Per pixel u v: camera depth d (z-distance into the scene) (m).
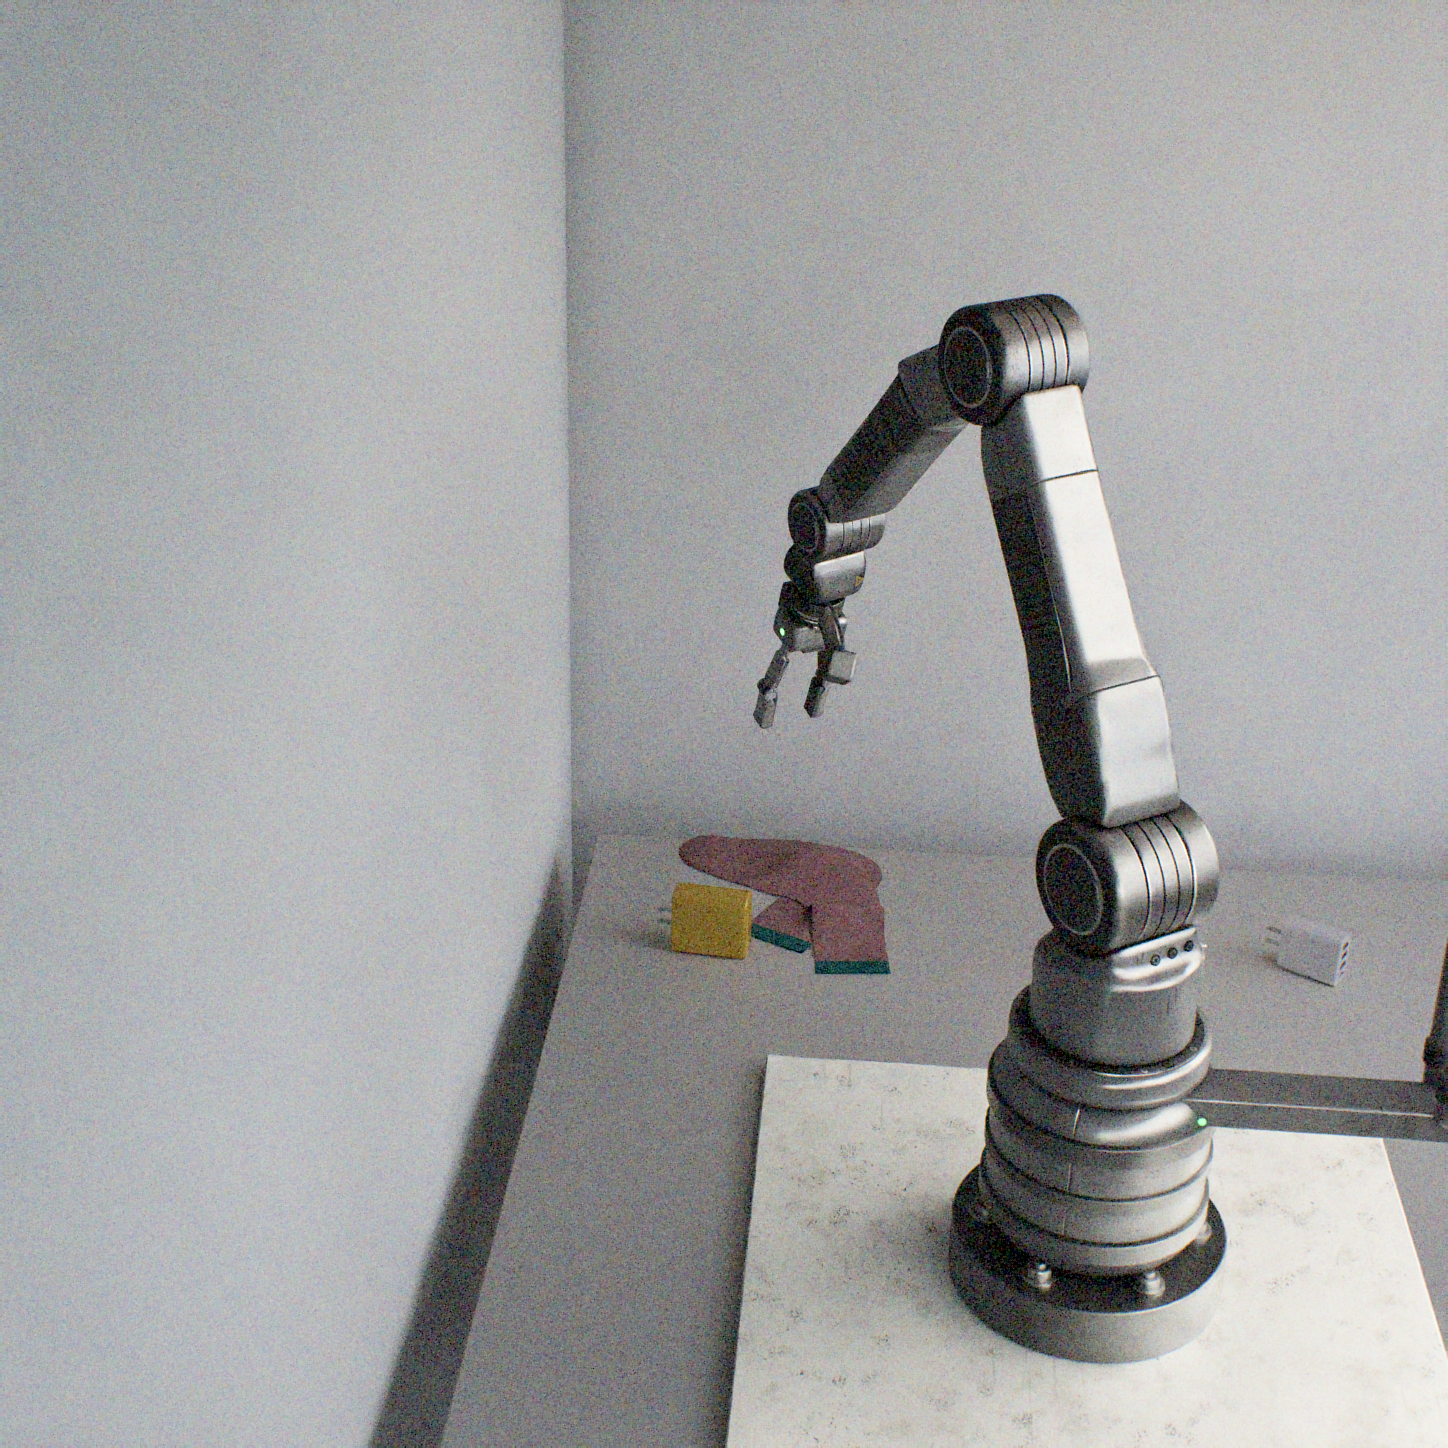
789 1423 1.606
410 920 1.684
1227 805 2.399
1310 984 2.146
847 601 2.340
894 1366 1.658
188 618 1.125
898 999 2.107
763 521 2.311
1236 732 2.362
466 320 1.755
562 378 2.235
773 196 2.170
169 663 1.100
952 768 2.411
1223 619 2.310
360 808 1.506
